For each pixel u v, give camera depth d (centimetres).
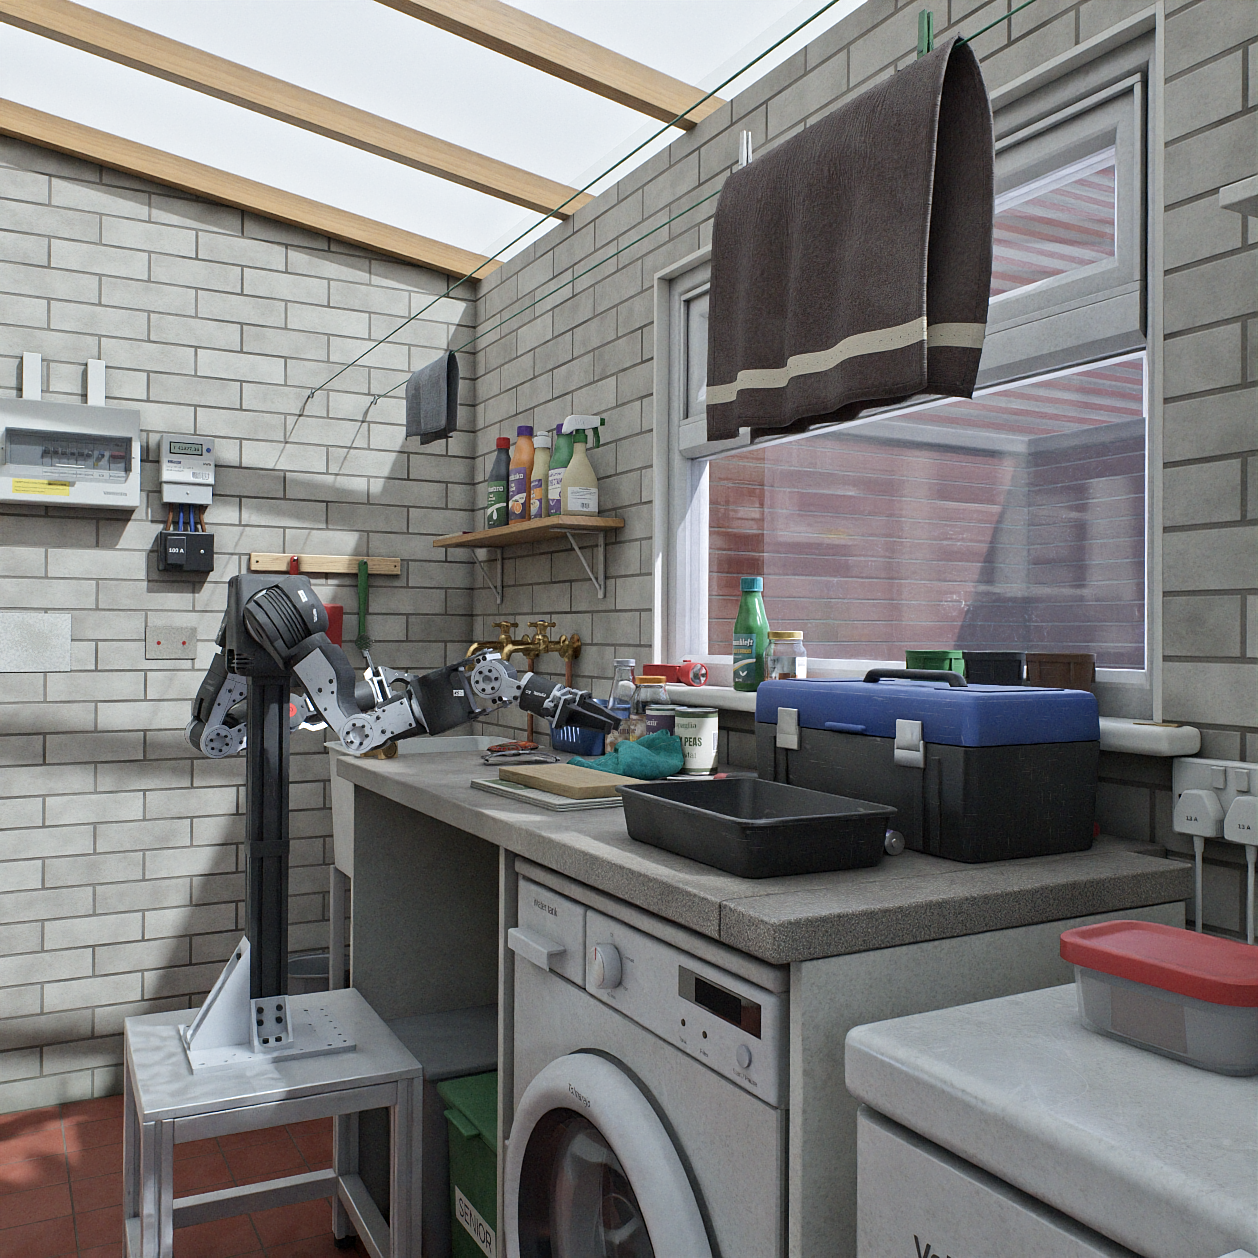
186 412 294.7
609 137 251.2
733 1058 108.9
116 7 226.3
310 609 175.0
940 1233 80.2
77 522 282.7
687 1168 118.4
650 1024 122.8
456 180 266.3
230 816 299.6
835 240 138.8
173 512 293.2
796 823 114.0
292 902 307.0
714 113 221.4
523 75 231.0
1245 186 103.4
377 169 282.3
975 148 124.5
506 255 326.1
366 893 224.2
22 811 276.9
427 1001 230.0
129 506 280.7
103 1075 285.2
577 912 138.4
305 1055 183.9
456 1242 184.9
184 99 260.0
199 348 296.3
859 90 183.9
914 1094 82.1
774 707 151.3
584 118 244.6
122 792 287.4
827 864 117.1
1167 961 82.4
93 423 276.7
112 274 286.6
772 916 98.9
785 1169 103.8
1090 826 130.0
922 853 127.8
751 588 203.6
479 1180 175.2
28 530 277.7
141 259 289.8
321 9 217.5
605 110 240.2
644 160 259.5
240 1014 187.1
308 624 175.3
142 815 289.6
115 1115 274.8
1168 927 92.0
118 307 287.2
